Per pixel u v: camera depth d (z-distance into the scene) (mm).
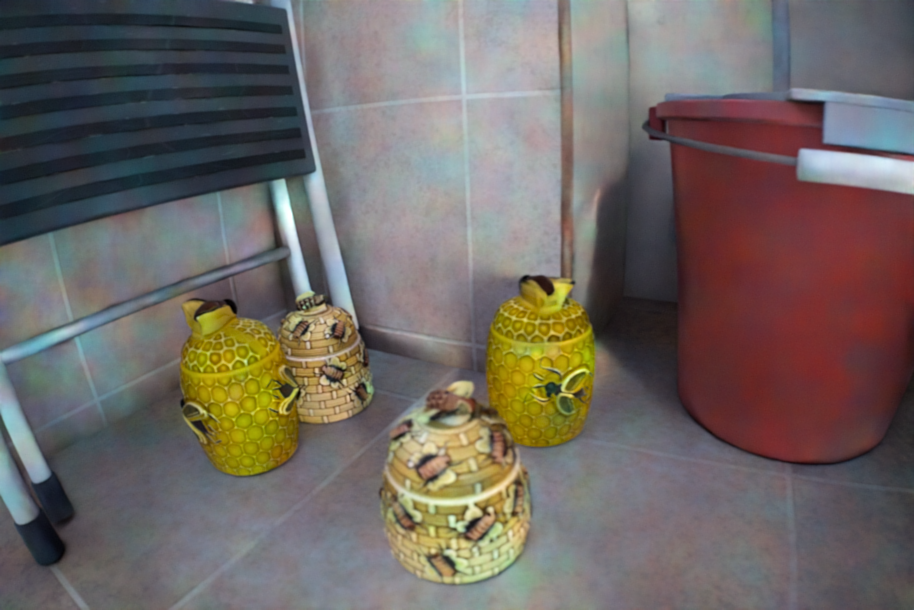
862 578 229
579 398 386
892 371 297
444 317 532
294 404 392
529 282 366
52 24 248
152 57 327
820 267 283
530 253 464
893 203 246
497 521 265
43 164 258
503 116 434
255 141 423
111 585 246
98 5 279
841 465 334
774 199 290
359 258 561
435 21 431
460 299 516
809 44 515
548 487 354
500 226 470
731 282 339
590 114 467
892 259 260
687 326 409
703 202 346
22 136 242
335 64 495
